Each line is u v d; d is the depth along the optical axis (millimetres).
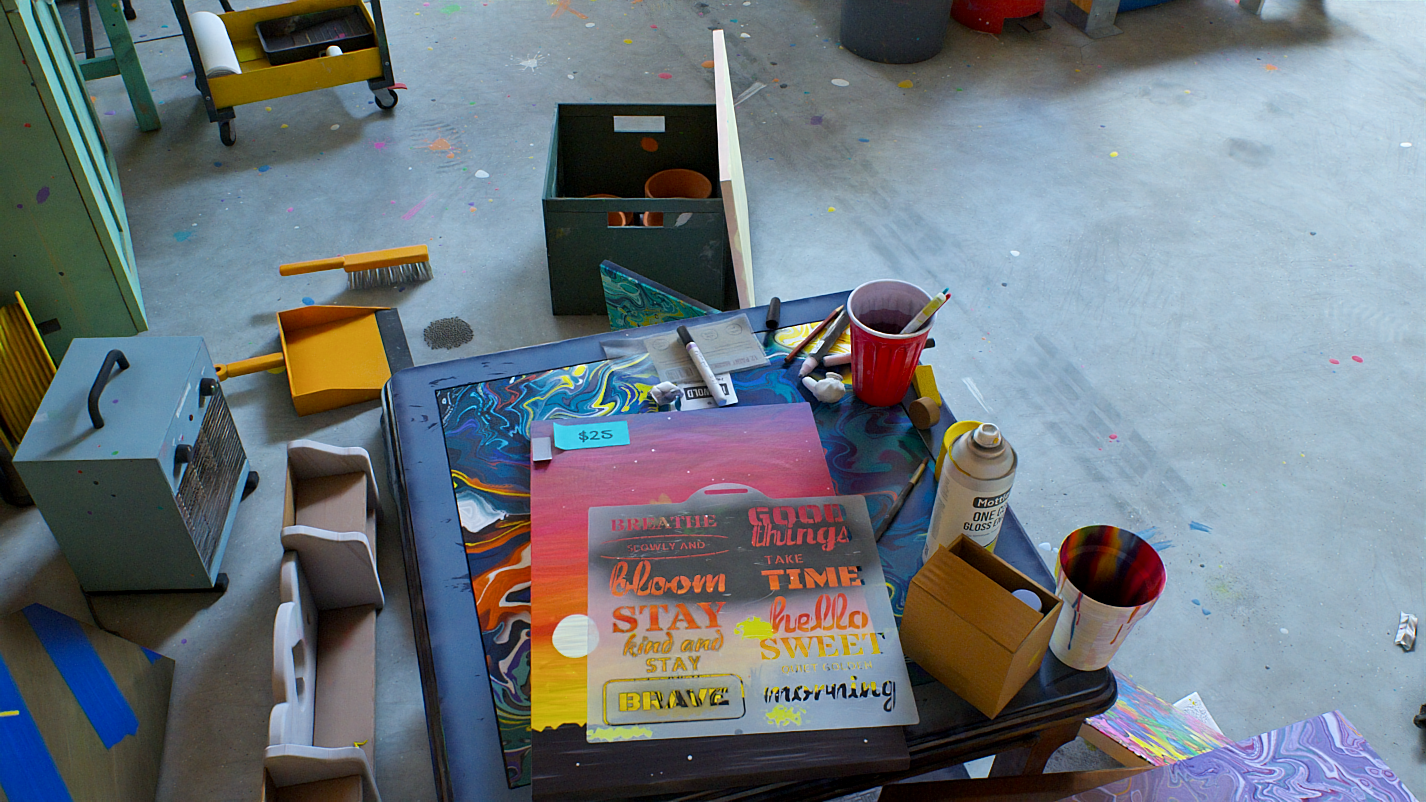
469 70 2981
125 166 2651
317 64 2666
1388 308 2384
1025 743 1139
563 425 1289
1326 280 2445
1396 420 2157
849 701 1014
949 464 1087
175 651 1758
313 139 2744
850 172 2691
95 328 2105
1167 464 2068
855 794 1499
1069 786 1095
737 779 963
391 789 1610
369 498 1889
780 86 2954
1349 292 2418
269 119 2801
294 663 1663
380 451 2052
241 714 1686
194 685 1718
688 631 1071
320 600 1776
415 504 1230
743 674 1036
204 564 1785
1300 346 2297
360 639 1755
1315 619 1840
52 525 1696
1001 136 2812
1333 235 2557
